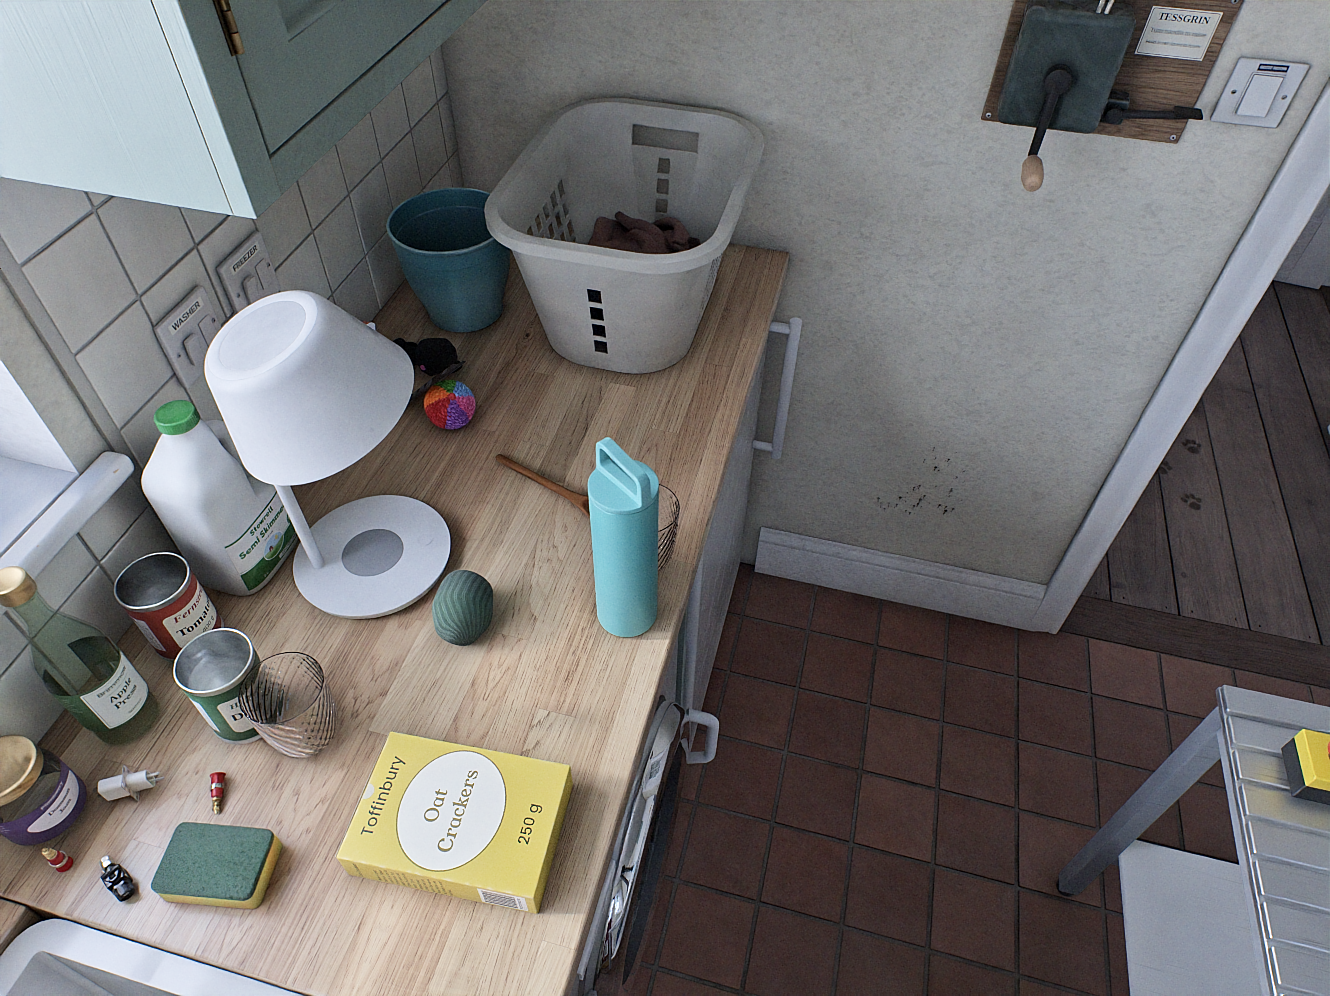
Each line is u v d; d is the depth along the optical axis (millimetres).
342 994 796
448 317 1393
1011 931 1684
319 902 847
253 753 946
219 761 940
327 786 923
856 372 1742
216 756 944
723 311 1468
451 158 1593
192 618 985
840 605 2175
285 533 1098
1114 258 1447
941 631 2128
